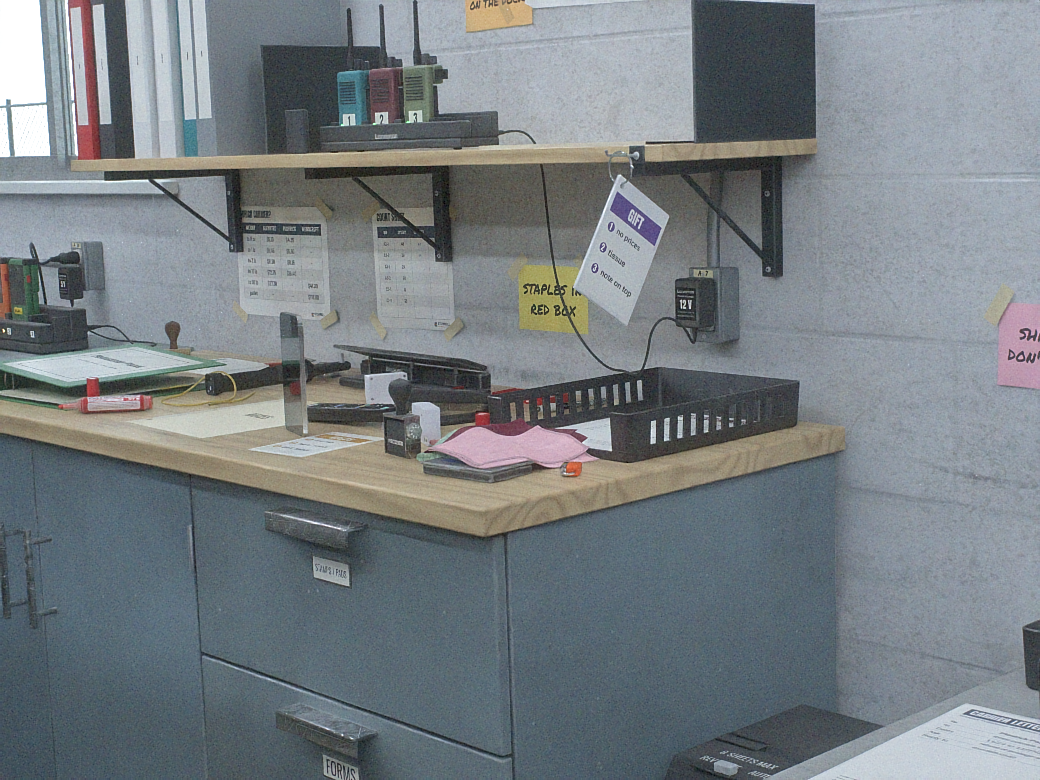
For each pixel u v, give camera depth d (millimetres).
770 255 2287
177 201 3113
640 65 2440
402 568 1966
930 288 2136
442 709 1944
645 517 2005
